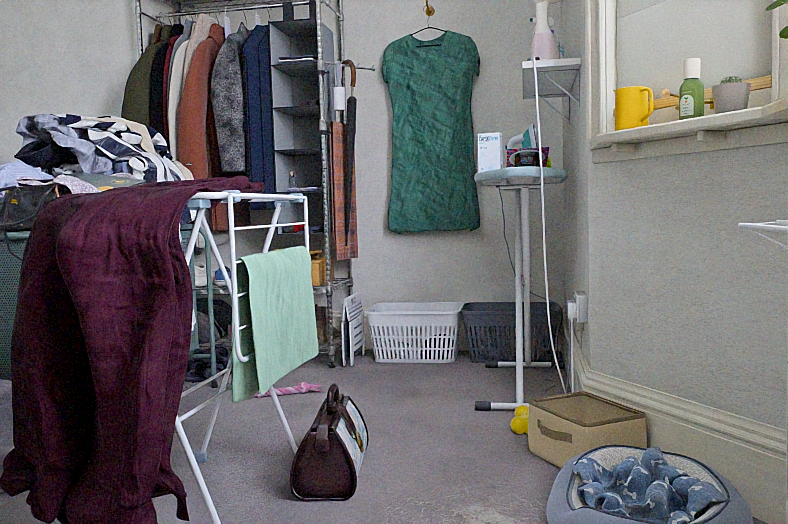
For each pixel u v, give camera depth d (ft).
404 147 11.772
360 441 6.459
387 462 6.832
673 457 5.603
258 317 5.211
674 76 6.100
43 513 4.713
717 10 5.646
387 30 11.958
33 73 11.875
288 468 6.754
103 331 4.546
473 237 11.959
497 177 7.991
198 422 8.345
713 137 5.434
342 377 10.371
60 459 4.812
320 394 9.447
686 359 6.053
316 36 10.718
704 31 5.777
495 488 6.121
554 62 7.728
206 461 7.016
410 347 11.181
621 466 5.394
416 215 11.802
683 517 4.649
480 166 8.973
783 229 2.794
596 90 6.864
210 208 5.276
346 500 5.966
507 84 11.660
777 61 5.027
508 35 11.597
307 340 6.342
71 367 5.049
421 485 6.239
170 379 4.690
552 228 11.705
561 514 5.002
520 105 11.647
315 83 11.782
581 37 7.623
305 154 11.797
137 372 4.428
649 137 5.901
